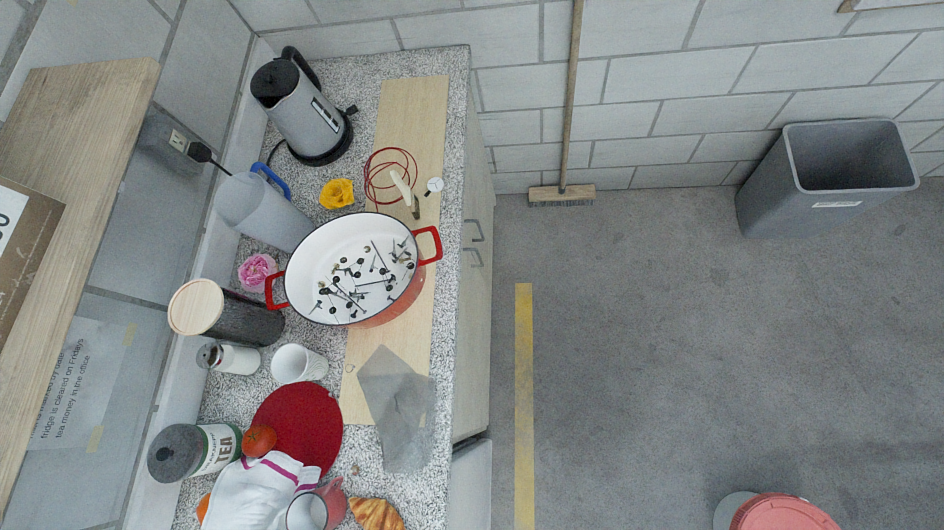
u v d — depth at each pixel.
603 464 1.566
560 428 1.628
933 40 1.109
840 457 1.467
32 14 0.647
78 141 0.570
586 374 1.679
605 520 1.507
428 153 1.054
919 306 1.586
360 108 1.139
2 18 0.610
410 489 0.808
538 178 1.846
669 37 1.125
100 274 0.740
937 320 1.562
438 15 1.083
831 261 1.685
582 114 1.432
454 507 0.907
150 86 0.605
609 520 1.505
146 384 0.822
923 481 1.411
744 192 1.724
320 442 0.857
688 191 1.871
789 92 1.305
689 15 1.061
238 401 0.916
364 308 0.934
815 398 1.536
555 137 1.559
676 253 1.787
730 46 1.149
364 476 0.828
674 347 1.665
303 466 0.846
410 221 0.997
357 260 0.975
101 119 0.578
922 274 1.620
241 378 0.933
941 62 1.177
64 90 0.610
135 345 0.802
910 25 1.068
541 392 1.682
